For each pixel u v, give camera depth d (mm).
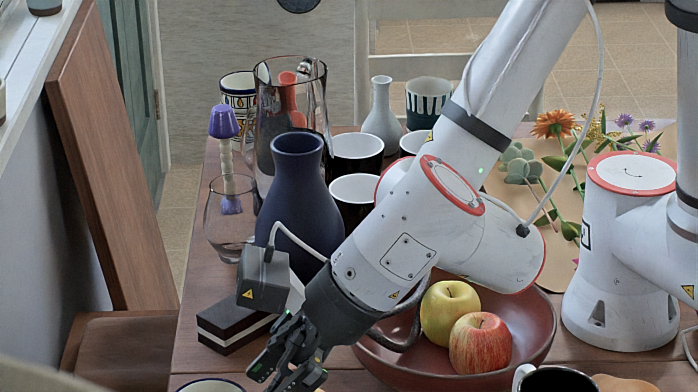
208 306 1647
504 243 1216
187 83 3564
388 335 1559
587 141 1989
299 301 1215
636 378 1499
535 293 1543
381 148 1896
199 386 1312
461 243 1179
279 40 3511
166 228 3345
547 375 1326
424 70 2430
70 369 2032
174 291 2647
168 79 3556
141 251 2400
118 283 2195
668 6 1247
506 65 1273
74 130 2057
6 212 1816
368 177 1820
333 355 1547
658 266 1434
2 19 1998
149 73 3416
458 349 1458
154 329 2028
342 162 1876
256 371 1303
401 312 1487
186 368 1526
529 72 1289
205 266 1736
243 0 3452
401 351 1504
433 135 1314
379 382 1497
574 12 1289
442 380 1387
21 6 2094
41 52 1909
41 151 2053
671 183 1482
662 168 1516
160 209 3438
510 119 1299
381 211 1178
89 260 2453
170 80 3558
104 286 2615
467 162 1295
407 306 1493
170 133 3636
